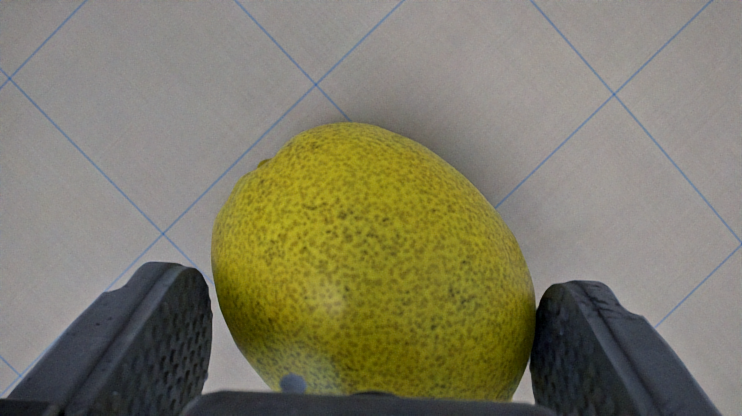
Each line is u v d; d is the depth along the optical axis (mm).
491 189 162
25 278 158
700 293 167
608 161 162
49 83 154
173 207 158
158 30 154
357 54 157
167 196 158
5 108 154
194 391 111
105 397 74
